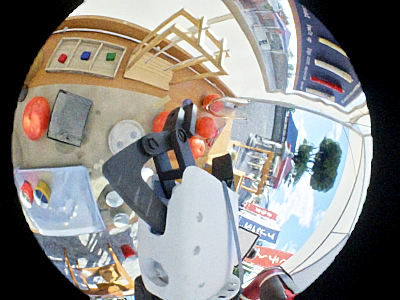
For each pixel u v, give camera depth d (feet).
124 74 0.632
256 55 0.878
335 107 0.645
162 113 0.881
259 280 0.406
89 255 1.841
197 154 1.218
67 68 0.252
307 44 0.231
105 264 2.415
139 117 0.880
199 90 1.334
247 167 18.643
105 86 0.584
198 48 0.377
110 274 1.415
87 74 0.428
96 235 2.432
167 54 0.815
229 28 0.591
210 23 0.585
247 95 2.141
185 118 0.300
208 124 1.281
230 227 0.230
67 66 0.250
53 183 0.346
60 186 0.404
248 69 1.255
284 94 1.424
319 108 1.051
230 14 0.410
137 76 0.715
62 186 0.421
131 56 0.605
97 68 0.467
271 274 0.356
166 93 1.009
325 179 28.026
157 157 0.257
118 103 0.708
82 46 0.268
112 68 0.556
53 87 0.235
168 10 0.436
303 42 0.248
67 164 0.468
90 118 0.570
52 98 0.262
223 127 1.986
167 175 0.244
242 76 1.481
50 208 0.264
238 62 1.159
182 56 0.879
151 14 0.461
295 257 0.974
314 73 0.473
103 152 0.706
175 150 0.225
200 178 0.206
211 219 0.181
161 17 0.524
